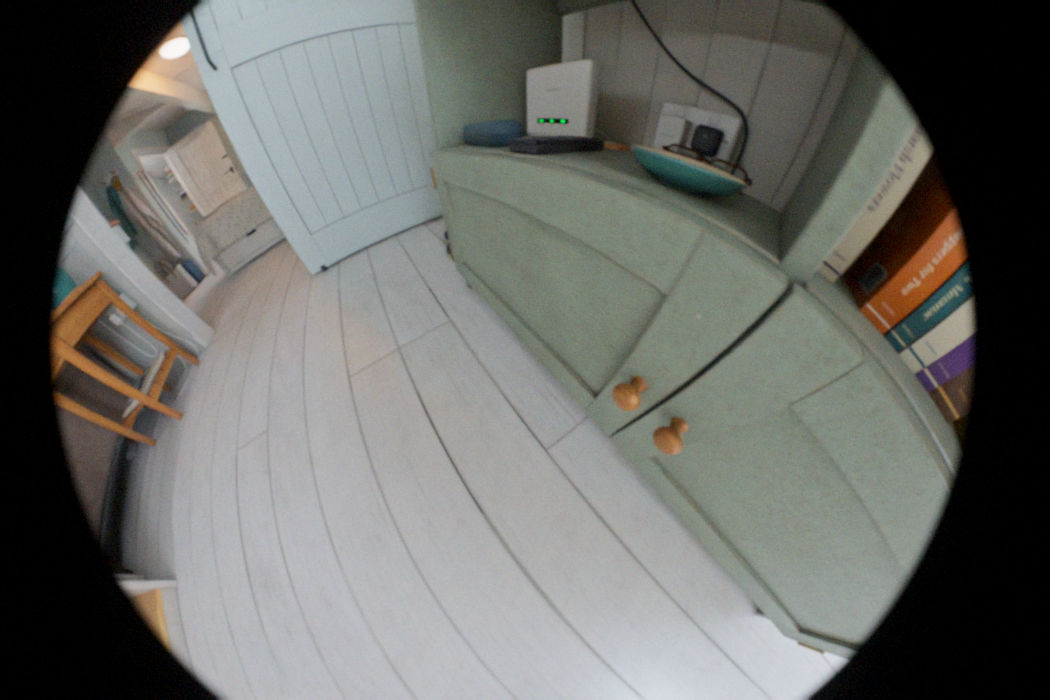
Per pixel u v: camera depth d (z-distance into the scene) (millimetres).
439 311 590
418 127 641
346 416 410
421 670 129
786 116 100
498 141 246
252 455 325
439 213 981
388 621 180
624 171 154
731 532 149
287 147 405
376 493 319
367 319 588
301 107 344
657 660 120
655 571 223
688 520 209
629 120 304
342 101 414
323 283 737
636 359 191
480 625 192
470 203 327
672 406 173
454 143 333
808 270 59
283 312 650
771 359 83
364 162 624
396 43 347
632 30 161
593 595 215
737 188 98
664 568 223
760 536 111
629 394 182
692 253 105
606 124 347
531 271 287
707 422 143
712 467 158
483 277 454
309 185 548
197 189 1007
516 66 258
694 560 219
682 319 131
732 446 131
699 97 181
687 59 147
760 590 100
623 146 282
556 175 157
